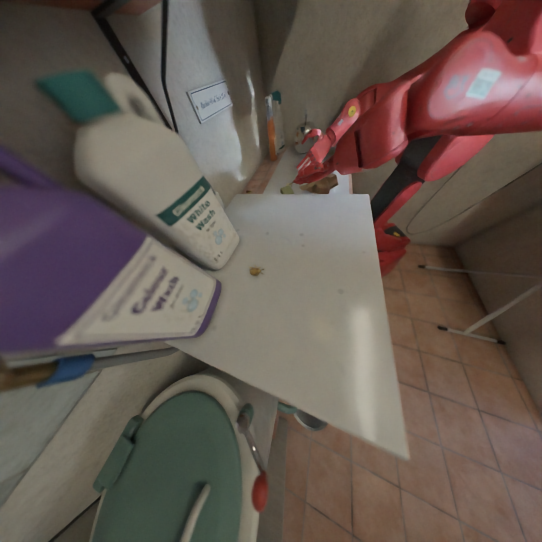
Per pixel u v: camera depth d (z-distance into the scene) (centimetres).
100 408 28.3
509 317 82.7
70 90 10.7
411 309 101.1
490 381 75.8
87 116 11.9
